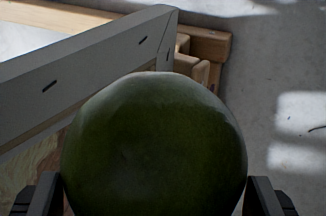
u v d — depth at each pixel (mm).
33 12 452
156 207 137
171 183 136
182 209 139
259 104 439
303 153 445
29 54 222
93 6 454
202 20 421
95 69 251
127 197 137
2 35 510
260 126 449
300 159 449
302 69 410
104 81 264
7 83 194
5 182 229
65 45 237
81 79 242
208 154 141
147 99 145
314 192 460
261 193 156
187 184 138
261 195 155
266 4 395
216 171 142
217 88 431
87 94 251
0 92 191
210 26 421
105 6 450
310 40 396
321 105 418
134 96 146
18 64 210
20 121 208
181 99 147
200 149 140
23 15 457
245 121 452
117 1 443
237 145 153
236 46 421
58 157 263
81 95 246
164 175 136
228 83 440
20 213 147
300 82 416
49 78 218
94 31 262
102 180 140
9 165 228
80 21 438
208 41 401
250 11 403
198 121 144
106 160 139
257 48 415
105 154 140
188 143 139
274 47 410
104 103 149
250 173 477
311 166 449
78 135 150
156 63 320
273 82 424
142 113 142
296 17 392
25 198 154
